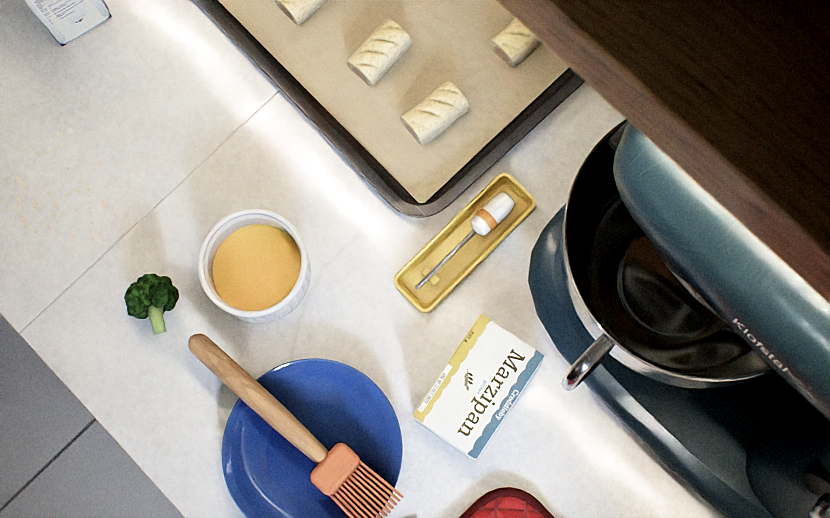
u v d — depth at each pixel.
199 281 1.019
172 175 1.042
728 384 0.822
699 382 0.805
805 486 0.855
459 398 0.946
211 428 0.990
